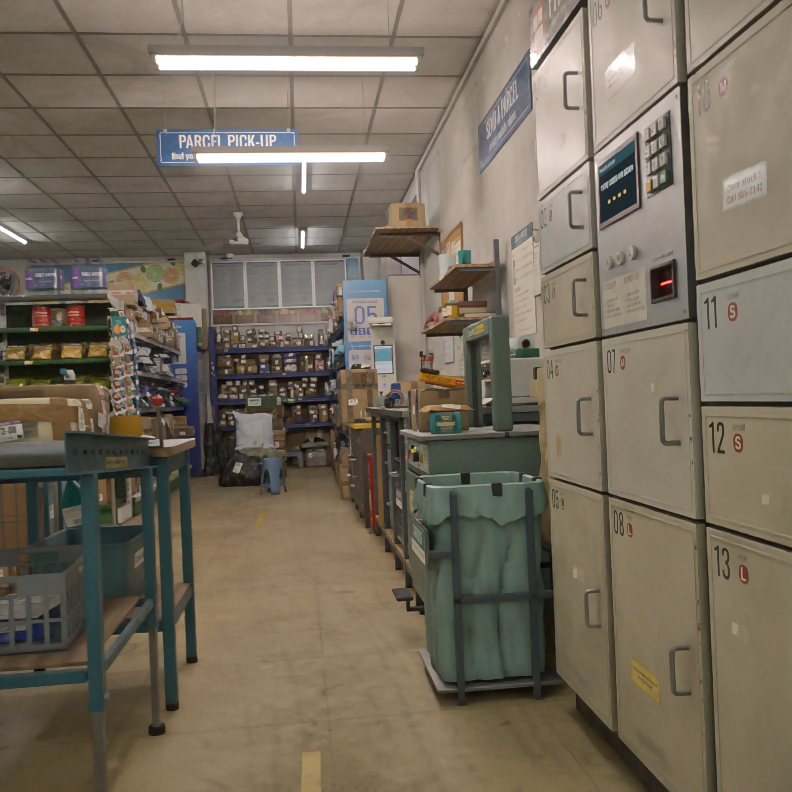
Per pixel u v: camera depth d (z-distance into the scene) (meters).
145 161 7.325
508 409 3.039
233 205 9.078
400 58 3.796
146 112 6.113
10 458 1.643
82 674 1.713
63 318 6.828
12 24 4.646
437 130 6.689
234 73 5.460
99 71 5.331
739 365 1.324
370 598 3.852
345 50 3.759
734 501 1.357
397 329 7.966
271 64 3.793
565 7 2.074
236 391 11.616
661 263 1.582
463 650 2.513
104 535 2.938
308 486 9.046
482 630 2.503
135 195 8.482
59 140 6.666
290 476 10.356
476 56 5.232
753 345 1.280
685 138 1.492
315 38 4.987
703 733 1.494
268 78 5.570
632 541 1.787
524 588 2.526
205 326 11.490
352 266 12.232
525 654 2.522
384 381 7.469
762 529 1.274
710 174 1.391
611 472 1.894
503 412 3.037
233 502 7.853
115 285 7.541
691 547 1.511
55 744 2.311
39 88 5.578
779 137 1.189
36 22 4.635
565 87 1.996
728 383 1.360
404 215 6.799
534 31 2.340
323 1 4.528
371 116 6.393
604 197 1.856
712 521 1.434
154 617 2.348
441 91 5.938
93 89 5.635
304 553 5.063
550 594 2.502
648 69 1.609
